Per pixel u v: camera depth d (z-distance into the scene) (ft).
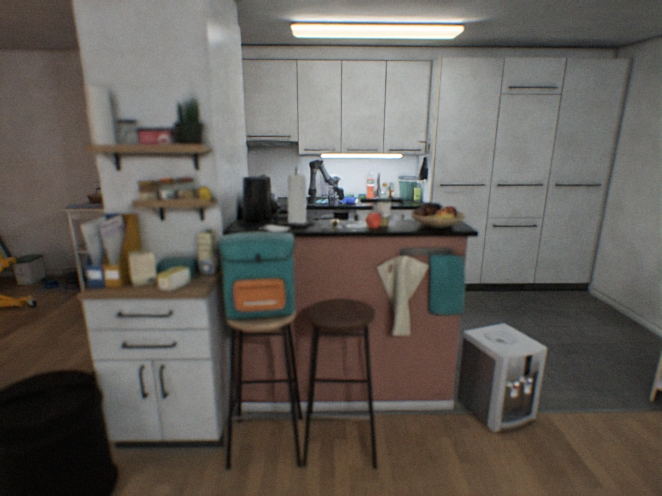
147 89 6.427
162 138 6.270
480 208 13.306
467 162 12.889
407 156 14.641
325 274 7.427
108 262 6.420
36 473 5.380
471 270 13.892
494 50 12.780
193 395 6.714
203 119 6.568
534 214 13.400
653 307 11.467
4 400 5.586
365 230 7.209
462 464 6.918
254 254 6.064
